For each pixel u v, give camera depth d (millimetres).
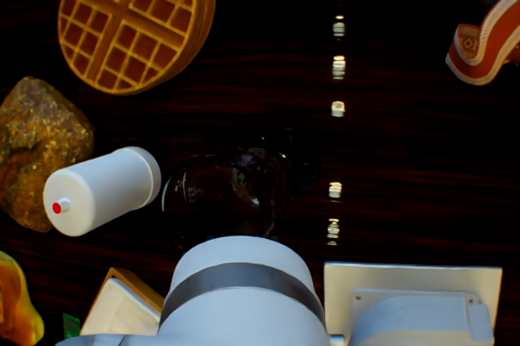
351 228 492
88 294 613
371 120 460
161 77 468
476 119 431
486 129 431
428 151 452
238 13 470
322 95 468
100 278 600
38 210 523
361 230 489
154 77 469
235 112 496
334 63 457
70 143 503
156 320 528
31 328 630
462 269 459
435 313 433
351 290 498
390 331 416
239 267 211
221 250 251
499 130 427
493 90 420
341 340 222
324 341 191
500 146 430
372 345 424
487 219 450
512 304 461
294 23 457
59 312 640
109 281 534
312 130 479
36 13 536
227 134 504
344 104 464
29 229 619
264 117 489
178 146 523
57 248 610
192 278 213
